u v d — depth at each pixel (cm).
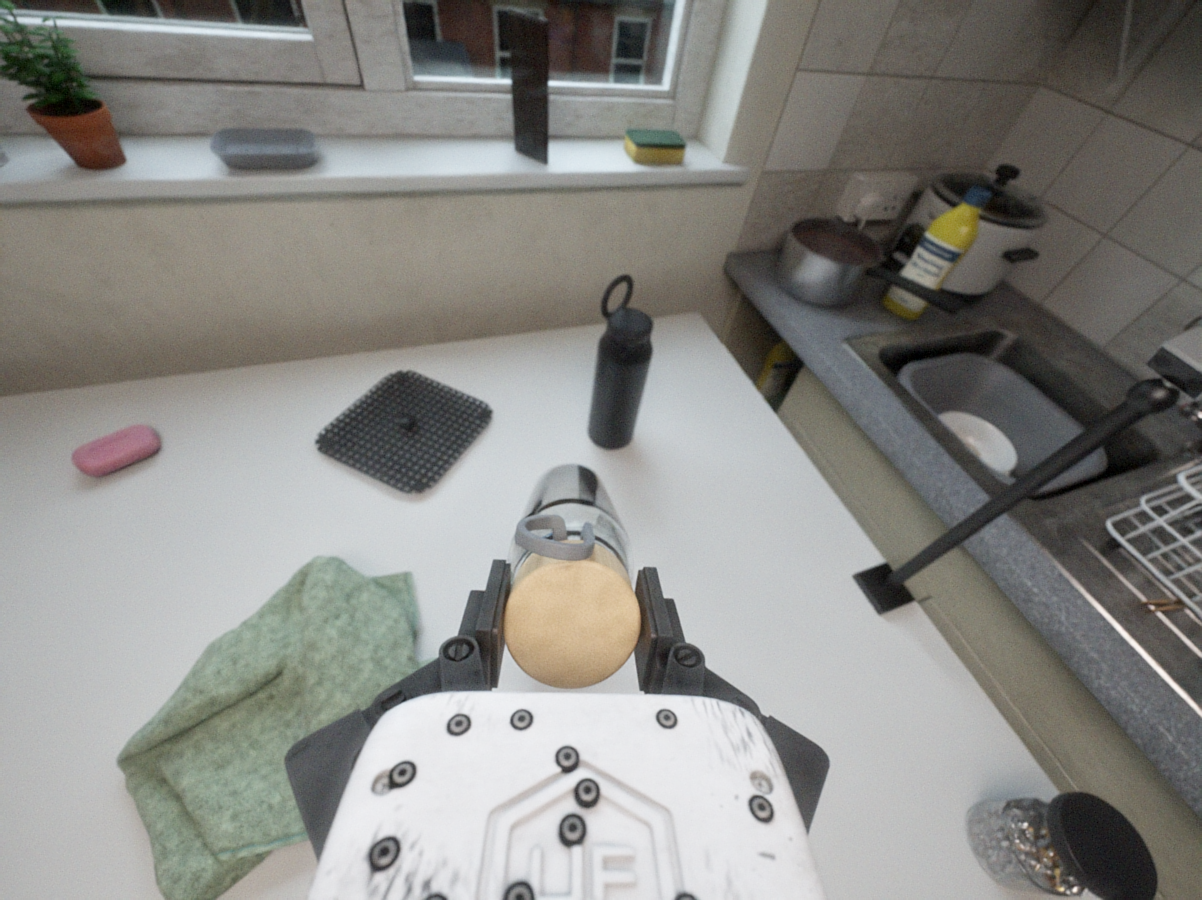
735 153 86.3
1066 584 60.1
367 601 51.4
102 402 69.5
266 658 47.1
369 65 68.8
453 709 11.5
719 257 103.1
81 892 39.6
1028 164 100.8
